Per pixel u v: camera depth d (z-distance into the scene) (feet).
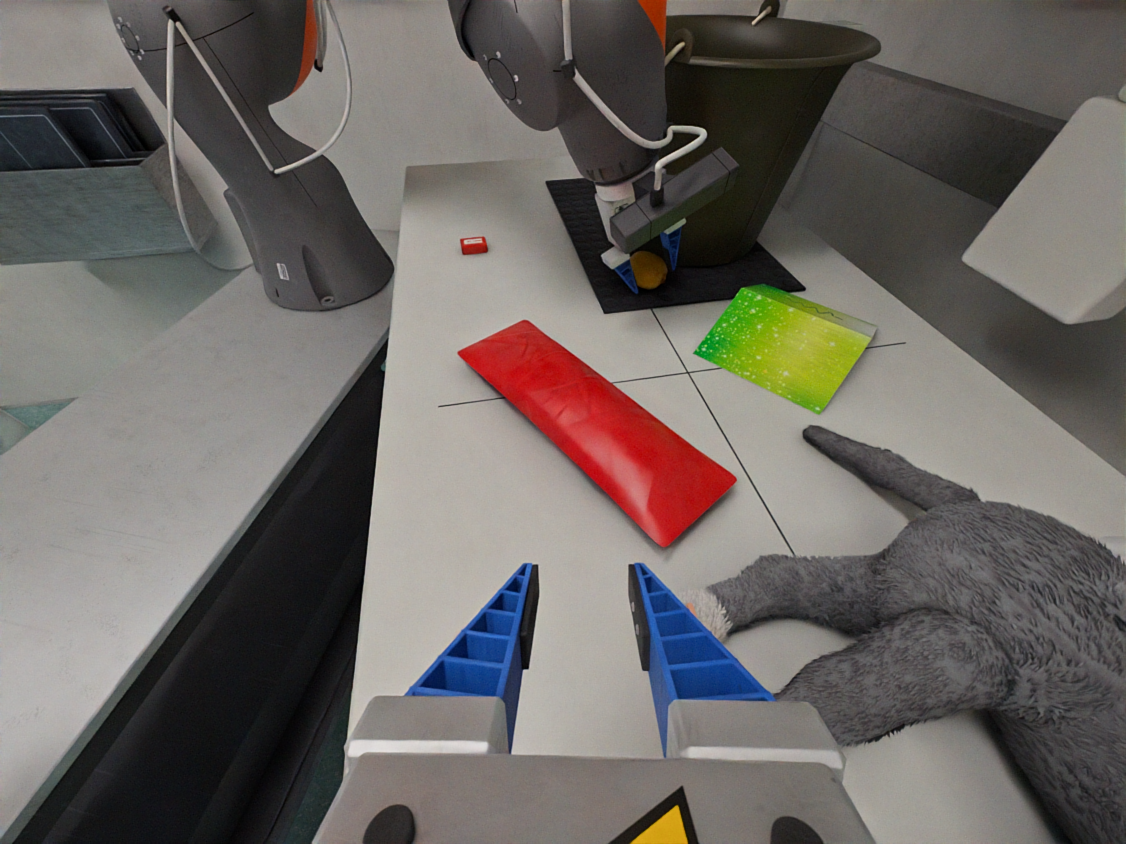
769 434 1.371
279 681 2.298
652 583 0.419
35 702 1.254
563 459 1.303
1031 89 1.951
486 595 1.037
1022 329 2.102
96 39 2.724
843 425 1.396
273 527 2.864
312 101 3.133
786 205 3.465
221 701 2.225
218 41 1.690
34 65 2.761
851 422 1.405
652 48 1.147
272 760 2.330
